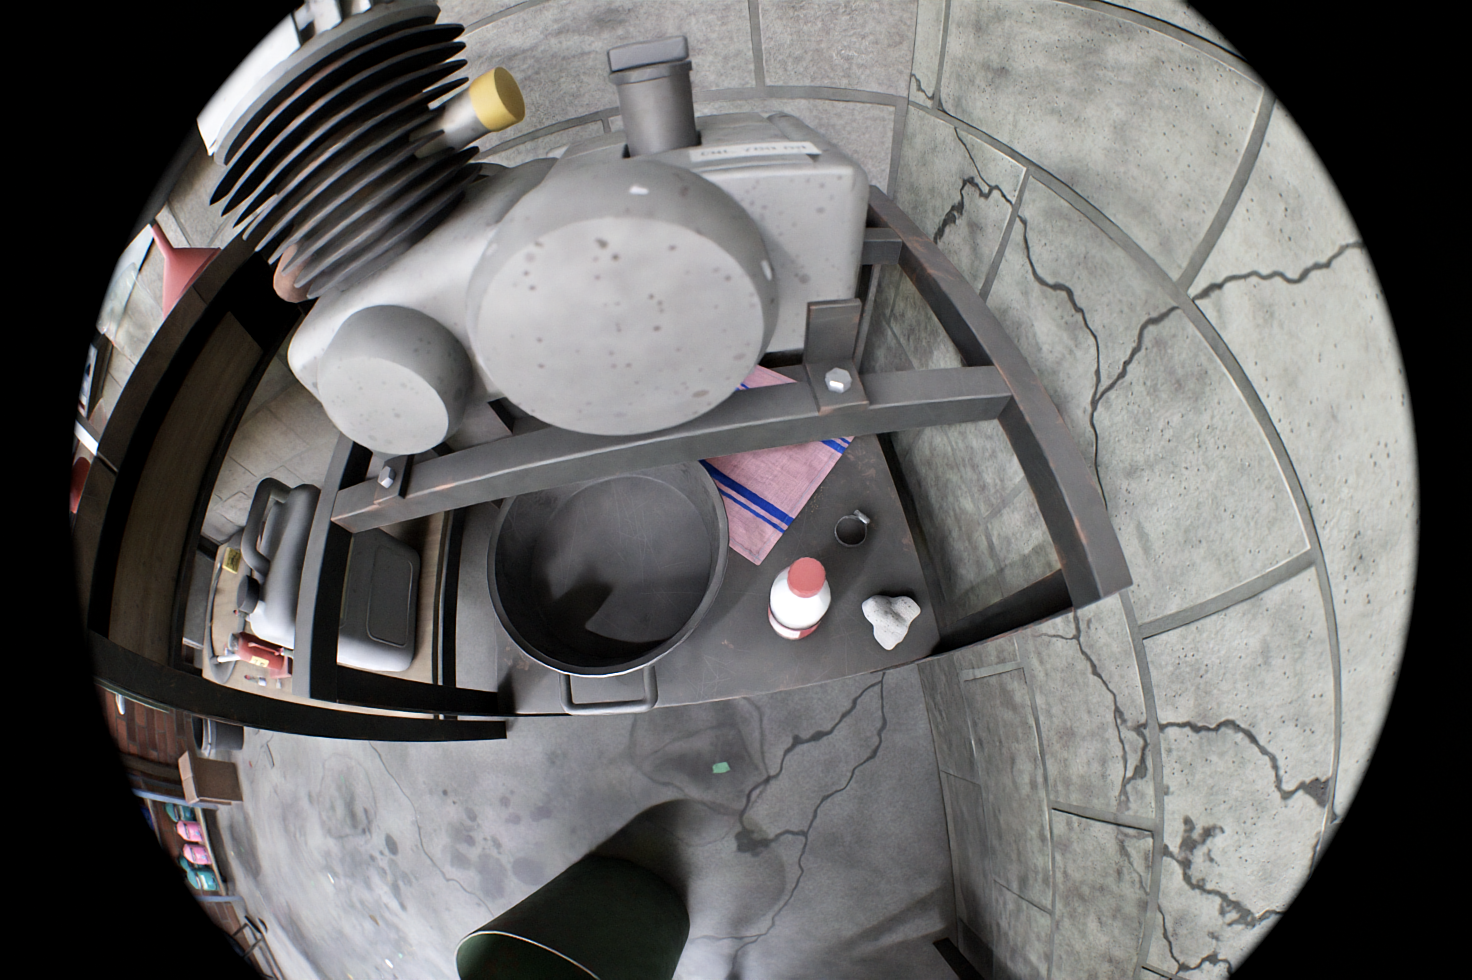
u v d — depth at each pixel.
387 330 0.137
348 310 0.137
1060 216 0.211
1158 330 0.163
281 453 0.581
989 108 0.214
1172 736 0.162
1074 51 0.091
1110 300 0.198
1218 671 0.131
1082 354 0.246
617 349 0.158
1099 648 0.265
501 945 0.318
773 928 0.509
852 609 0.500
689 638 0.495
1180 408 0.162
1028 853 0.320
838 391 0.230
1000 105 0.199
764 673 0.473
